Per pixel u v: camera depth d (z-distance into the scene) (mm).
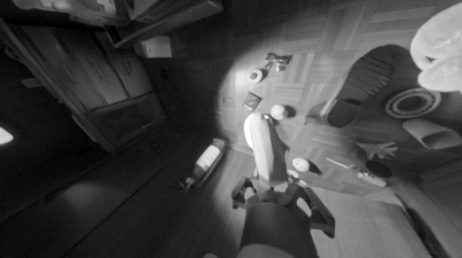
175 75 848
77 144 950
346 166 519
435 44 186
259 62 492
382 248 291
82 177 704
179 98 983
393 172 426
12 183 677
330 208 420
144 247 398
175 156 804
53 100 791
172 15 261
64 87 618
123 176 694
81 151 904
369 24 287
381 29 280
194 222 460
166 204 530
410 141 355
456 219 262
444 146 263
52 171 758
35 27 486
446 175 309
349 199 420
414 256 257
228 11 450
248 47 483
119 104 864
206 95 781
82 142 977
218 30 511
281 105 503
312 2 322
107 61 760
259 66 500
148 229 447
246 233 98
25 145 715
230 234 418
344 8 296
